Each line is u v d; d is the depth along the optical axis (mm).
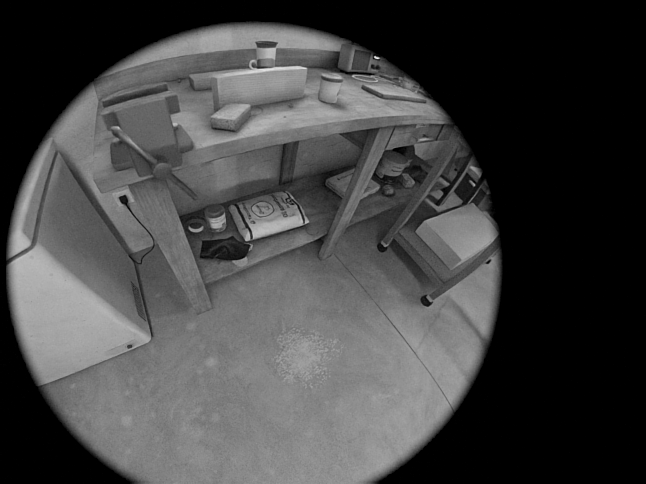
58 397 894
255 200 1233
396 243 1486
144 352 1054
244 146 485
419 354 1058
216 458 816
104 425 855
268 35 771
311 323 1157
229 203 1343
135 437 841
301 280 1305
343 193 1362
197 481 759
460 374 982
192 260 793
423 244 1200
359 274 1335
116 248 1056
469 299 1238
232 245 1117
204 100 612
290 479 772
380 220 1612
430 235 1159
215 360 1045
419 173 1556
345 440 854
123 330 852
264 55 582
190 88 692
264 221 1140
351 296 1250
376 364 1037
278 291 1261
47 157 569
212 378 999
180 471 778
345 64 871
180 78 773
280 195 1271
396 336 1116
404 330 1134
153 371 1006
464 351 1052
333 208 1335
